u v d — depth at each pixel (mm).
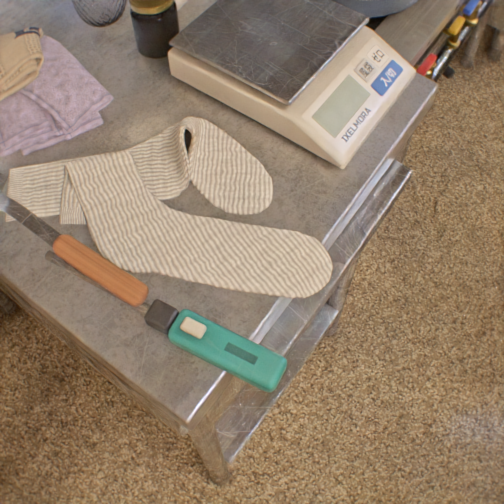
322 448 1294
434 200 1598
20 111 669
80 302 587
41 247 616
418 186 1618
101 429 1307
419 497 1237
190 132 686
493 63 1855
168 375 554
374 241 1537
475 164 1657
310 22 688
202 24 685
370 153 674
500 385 1356
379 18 998
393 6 906
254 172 653
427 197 1602
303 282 598
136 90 717
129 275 570
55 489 1237
